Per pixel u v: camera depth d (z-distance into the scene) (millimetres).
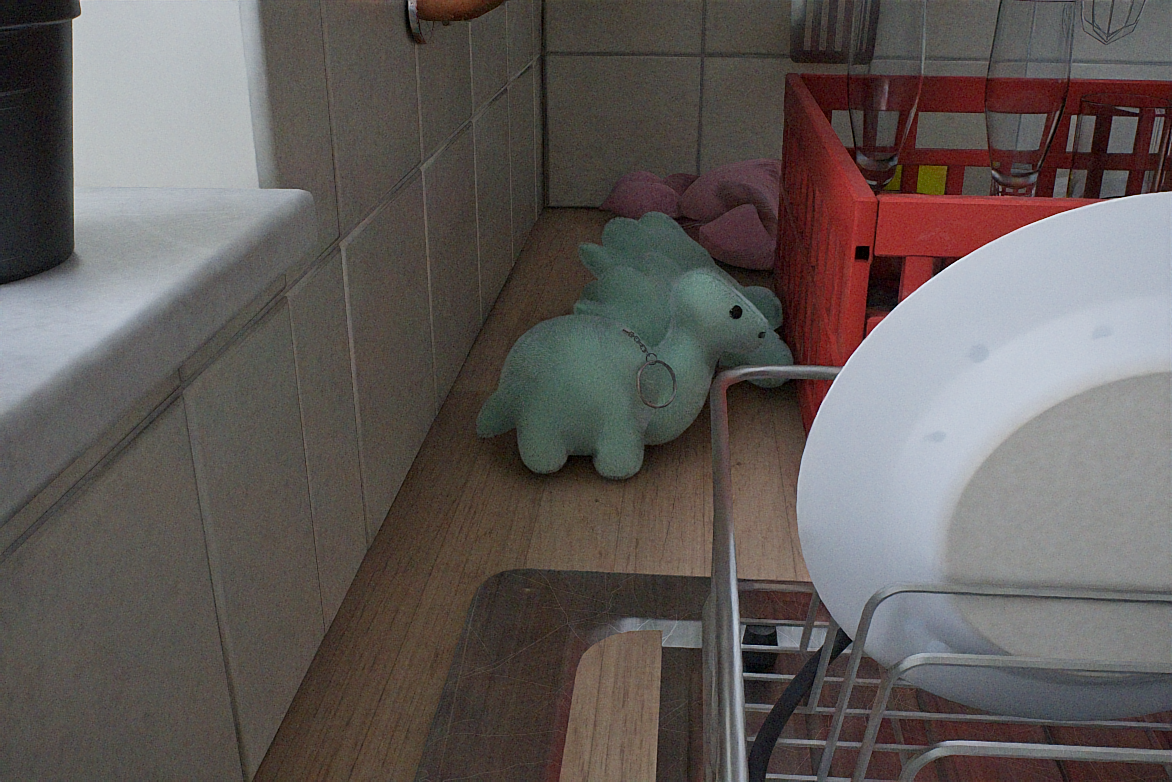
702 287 598
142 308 275
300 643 439
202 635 346
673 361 610
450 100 682
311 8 425
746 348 616
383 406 552
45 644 258
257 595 391
